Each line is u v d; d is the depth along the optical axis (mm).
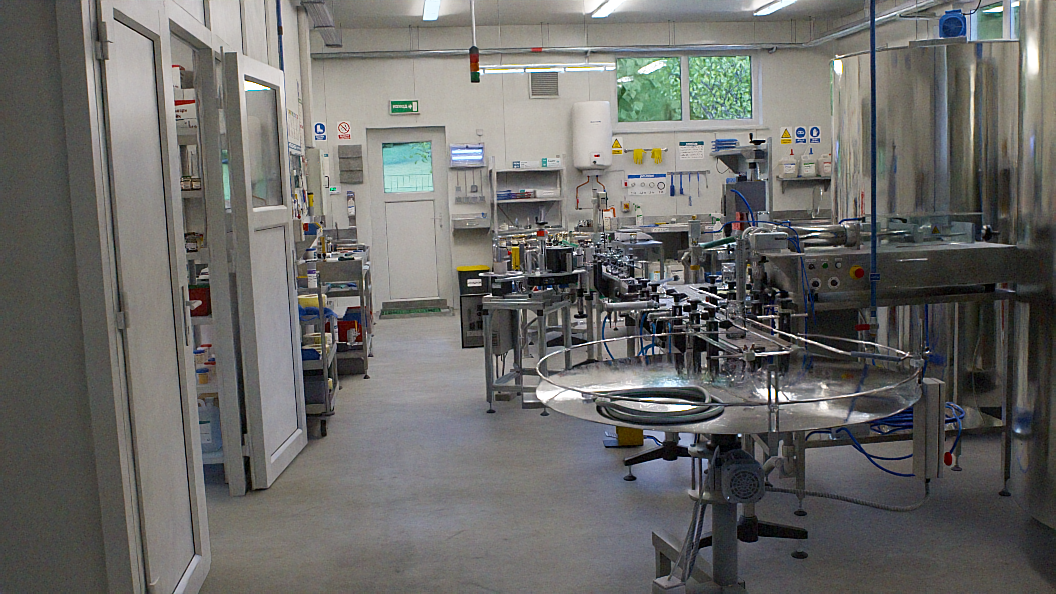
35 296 2671
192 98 6162
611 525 4092
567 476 4794
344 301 11206
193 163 6208
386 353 8516
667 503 4339
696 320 3653
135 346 2892
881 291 4304
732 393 2655
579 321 9973
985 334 5009
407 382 7230
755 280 4170
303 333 7333
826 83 11640
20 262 2656
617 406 2453
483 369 7620
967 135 4905
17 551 2741
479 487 4675
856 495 4331
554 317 8875
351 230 11120
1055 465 3302
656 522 4105
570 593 3432
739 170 8226
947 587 3334
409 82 11023
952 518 3989
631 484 4629
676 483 4616
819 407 2457
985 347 5017
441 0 9408
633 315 4757
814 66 11598
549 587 3490
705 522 4080
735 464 2594
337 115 10963
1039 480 3393
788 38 11520
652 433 5532
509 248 8707
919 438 2791
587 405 2583
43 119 2622
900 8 9490
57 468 2730
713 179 11595
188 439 3547
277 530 4178
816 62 11596
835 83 5475
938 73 4915
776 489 2883
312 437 5731
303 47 8428
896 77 5038
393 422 6024
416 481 4806
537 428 5746
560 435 5569
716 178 11599
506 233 11355
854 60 5251
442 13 10135
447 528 4132
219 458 4853
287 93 7396
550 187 11360
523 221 11364
